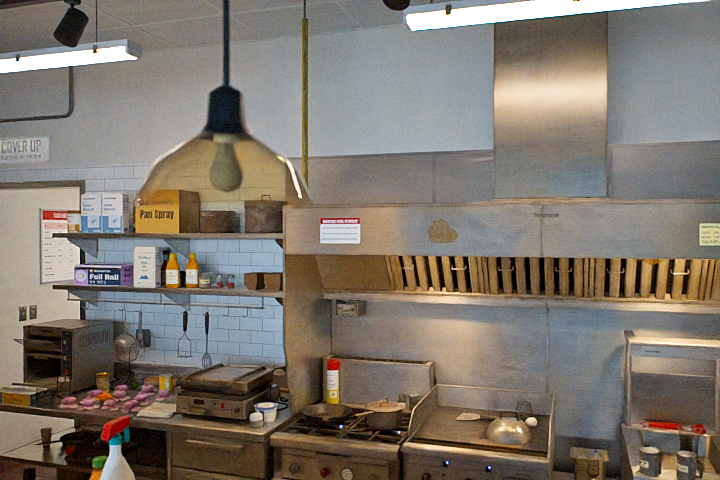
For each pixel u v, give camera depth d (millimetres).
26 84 4379
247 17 3405
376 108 3578
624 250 2599
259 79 3810
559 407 3259
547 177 2904
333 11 3310
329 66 3666
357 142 3616
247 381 3134
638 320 3136
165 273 3904
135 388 3739
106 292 4181
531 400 3211
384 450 2741
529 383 3306
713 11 3037
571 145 2869
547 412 3187
